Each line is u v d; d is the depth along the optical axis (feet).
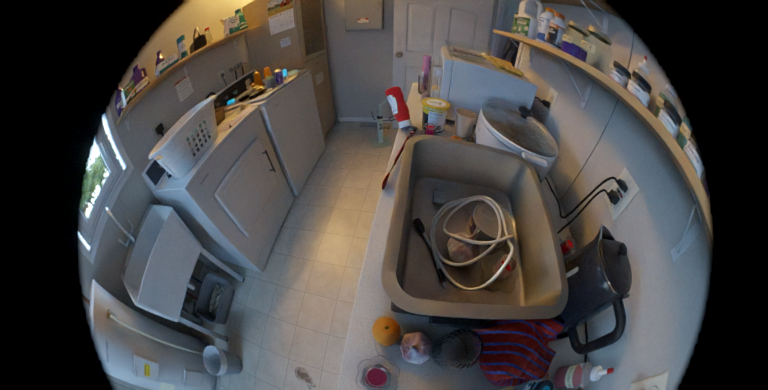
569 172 1.710
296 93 4.053
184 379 1.870
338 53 5.152
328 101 6.461
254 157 3.346
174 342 2.097
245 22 2.081
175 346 1.997
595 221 1.303
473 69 1.731
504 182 1.388
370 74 5.911
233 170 2.865
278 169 4.461
